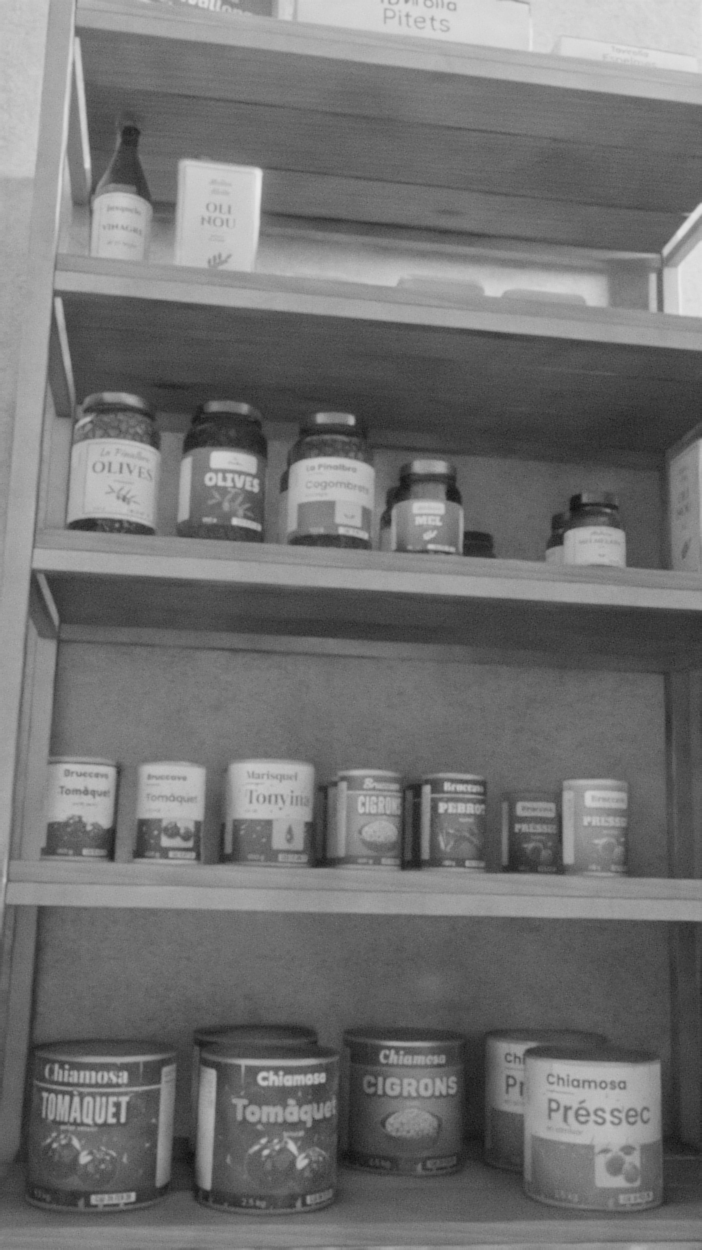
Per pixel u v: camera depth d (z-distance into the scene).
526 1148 1.427
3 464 1.825
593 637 1.761
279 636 1.807
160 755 1.785
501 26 1.601
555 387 1.714
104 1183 1.299
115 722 1.783
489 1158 1.571
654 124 1.678
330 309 1.462
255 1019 1.740
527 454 1.920
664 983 1.840
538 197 1.867
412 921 1.799
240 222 1.576
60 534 1.364
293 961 1.762
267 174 1.822
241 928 1.759
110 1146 1.307
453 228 1.958
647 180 1.811
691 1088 1.775
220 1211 1.312
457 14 1.594
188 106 1.666
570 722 1.892
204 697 1.810
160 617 1.706
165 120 1.699
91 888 1.300
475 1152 1.636
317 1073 1.351
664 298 2.002
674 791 1.853
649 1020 1.826
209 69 1.589
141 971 1.728
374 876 1.349
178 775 1.377
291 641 1.809
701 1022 1.837
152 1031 1.715
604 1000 1.822
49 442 1.842
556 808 1.698
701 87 1.599
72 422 1.814
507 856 1.685
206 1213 1.303
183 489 1.453
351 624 1.717
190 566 1.380
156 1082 1.347
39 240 1.420
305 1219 1.291
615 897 1.387
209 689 1.813
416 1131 1.502
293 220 1.931
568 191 1.845
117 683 1.793
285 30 1.521
